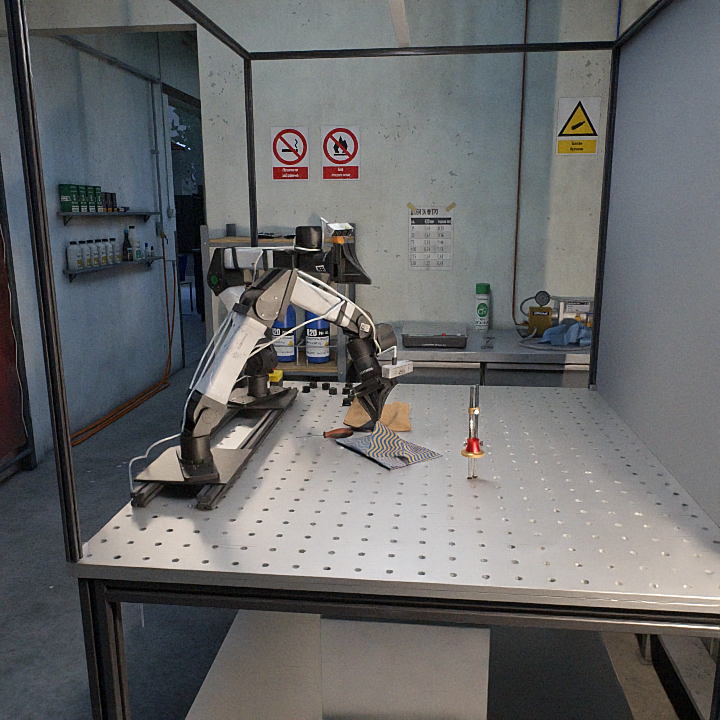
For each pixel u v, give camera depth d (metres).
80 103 4.168
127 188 4.823
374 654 1.457
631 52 1.834
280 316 1.444
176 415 4.569
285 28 3.025
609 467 1.512
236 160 3.176
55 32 3.207
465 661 1.437
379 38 2.991
